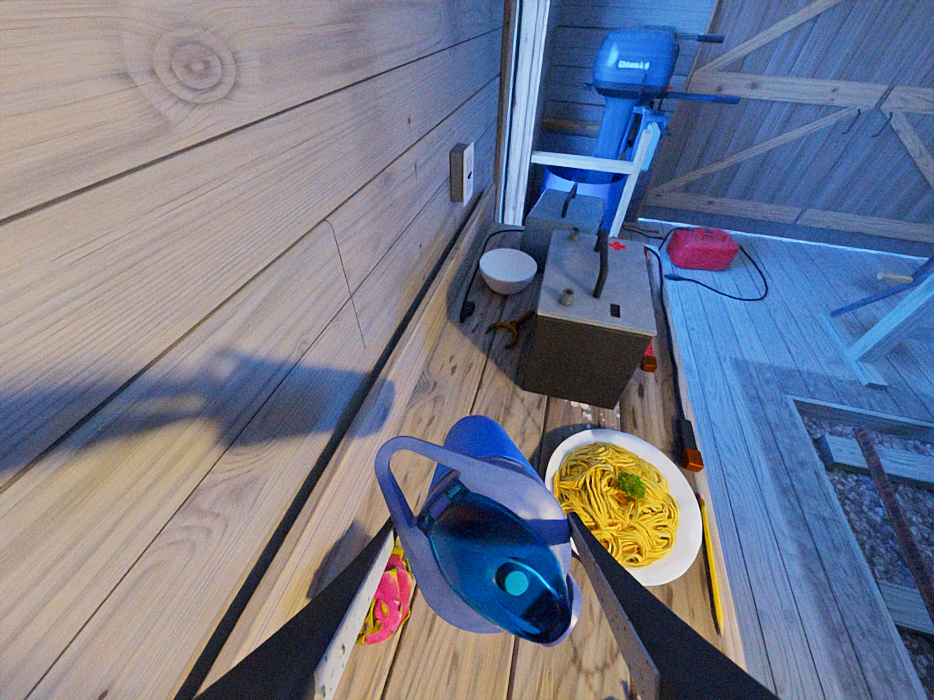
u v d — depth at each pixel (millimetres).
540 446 600
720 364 1956
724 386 1848
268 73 273
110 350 206
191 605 301
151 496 248
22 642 191
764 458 1567
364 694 383
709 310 2285
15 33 148
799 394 1824
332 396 462
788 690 1043
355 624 107
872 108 2284
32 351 173
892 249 2812
